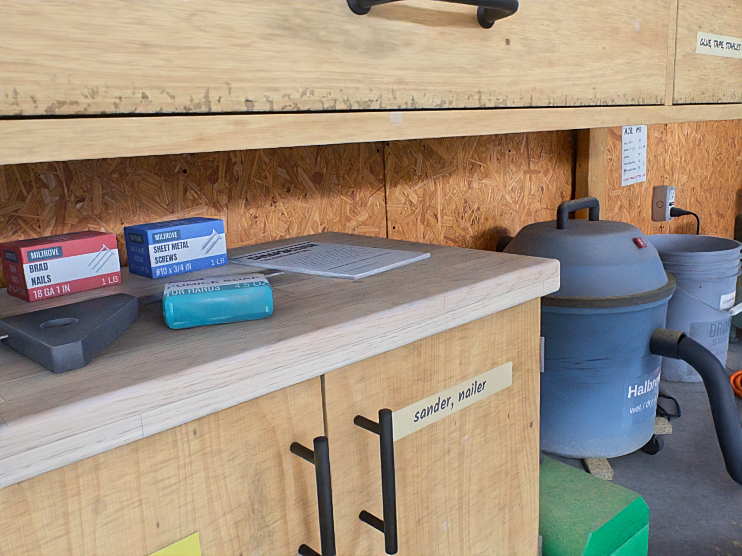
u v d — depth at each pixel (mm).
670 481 1304
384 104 434
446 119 479
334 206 1173
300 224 1127
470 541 736
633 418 1242
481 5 424
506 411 751
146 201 937
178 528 479
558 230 1255
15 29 283
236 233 1044
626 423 1238
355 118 420
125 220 919
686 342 1178
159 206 951
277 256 813
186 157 969
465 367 688
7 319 515
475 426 714
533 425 795
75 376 439
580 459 1275
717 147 2332
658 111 706
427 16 450
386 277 690
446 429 680
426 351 642
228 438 498
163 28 327
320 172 1142
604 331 1180
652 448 1404
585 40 589
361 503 607
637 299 1162
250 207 1055
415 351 631
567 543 857
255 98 367
